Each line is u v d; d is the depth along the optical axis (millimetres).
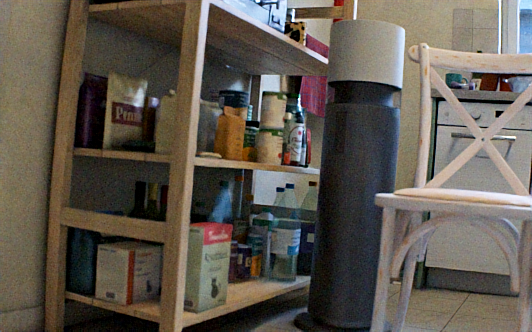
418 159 1667
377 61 1815
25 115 1474
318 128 3253
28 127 1486
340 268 1824
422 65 1724
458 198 1281
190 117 1367
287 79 2861
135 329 1695
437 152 2700
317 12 2399
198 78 1382
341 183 1833
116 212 1693
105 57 1730
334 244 1834
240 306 1653
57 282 1533
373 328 1339
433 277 2769
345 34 1847
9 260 1451
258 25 1632
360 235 1809
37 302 1543
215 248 1542
